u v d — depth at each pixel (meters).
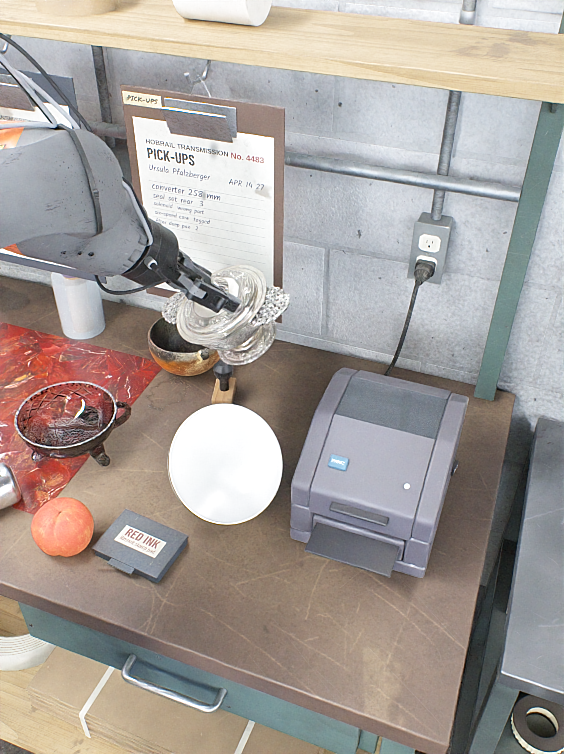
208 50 0.889
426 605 0.987
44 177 0.639
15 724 1.527
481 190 1.076
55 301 1.559
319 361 1.406
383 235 1.256
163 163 0.985
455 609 0.983
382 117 1.136
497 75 0.796
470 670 1.691
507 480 1.491
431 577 1.022
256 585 1.009
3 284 1.609
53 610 1.001
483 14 1.005
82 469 1.176
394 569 1.020
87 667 1.532
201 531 1.081
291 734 1.001
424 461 0.974
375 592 1.002
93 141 0.693
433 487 0.957
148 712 1.459
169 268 0.847
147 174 1.005
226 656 0.926
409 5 1.031
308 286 1.377
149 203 1.033
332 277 1.344
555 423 1.335
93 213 0.685
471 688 1.657
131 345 1.439
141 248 0.798
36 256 0.730
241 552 1.052
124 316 1.518
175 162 0.978
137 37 0.911
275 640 0.944
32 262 1.188
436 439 0.986
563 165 1.083
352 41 0.897
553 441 1.298
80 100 1.316
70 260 0.758
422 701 0.883
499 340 1.239
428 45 0.887
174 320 1.018
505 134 1.086
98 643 1.048
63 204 0.655
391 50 0.868
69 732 1.515
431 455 0.979
